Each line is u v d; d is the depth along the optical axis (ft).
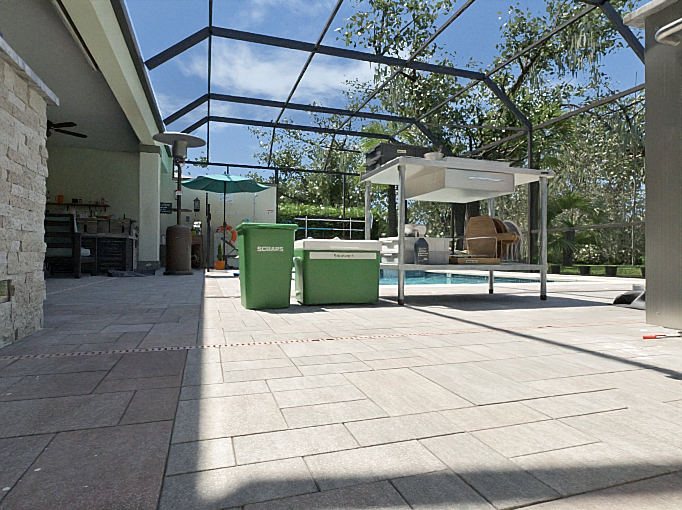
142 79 20.454
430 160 8.282
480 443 2.092
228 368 3.464
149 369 3.421
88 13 12.508
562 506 1.564
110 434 2.168
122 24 15.601
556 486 1.699
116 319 6.122
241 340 4.631
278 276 7.469
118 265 20.675
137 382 3.061
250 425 2.295
